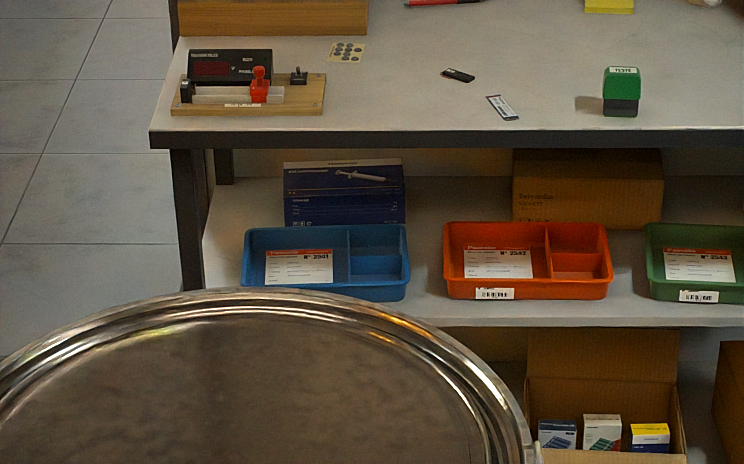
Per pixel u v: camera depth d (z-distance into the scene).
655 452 2.447
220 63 2.093
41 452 1.391
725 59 2.177
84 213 3.568
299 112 2.036
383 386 1.471
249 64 2.092
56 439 1.408
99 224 3.523
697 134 1.997
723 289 2.196
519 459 1.382
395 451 1.385
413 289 2.262
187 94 2.043
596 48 2.218
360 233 2.348
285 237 2.347
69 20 4.591
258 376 1.489
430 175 2.589
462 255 2.338
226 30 2.271
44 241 3.459
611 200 2.370
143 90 4.152
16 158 3.815
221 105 2.044
